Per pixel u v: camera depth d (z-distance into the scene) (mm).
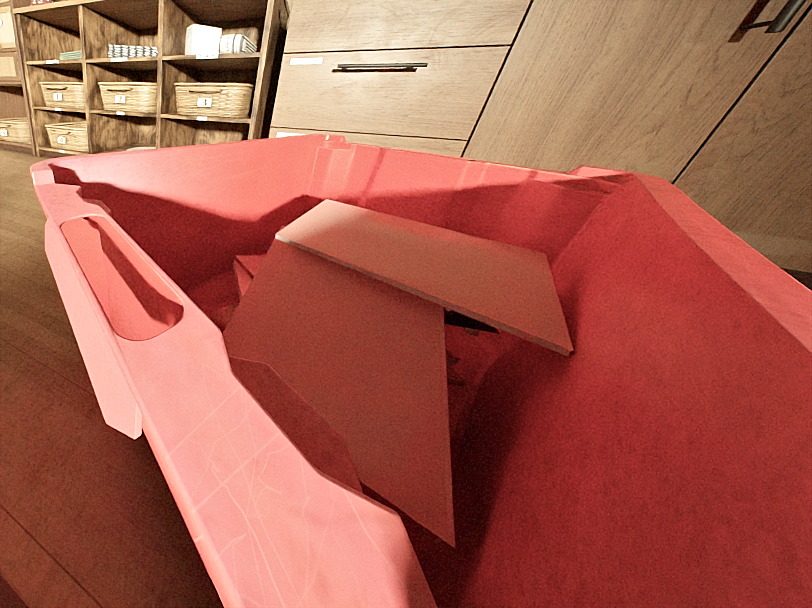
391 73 622
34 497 217
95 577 182
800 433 74
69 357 334
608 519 103
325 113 704
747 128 449
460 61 568
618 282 193
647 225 207
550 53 514
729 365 99
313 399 215
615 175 318
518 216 374
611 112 504
